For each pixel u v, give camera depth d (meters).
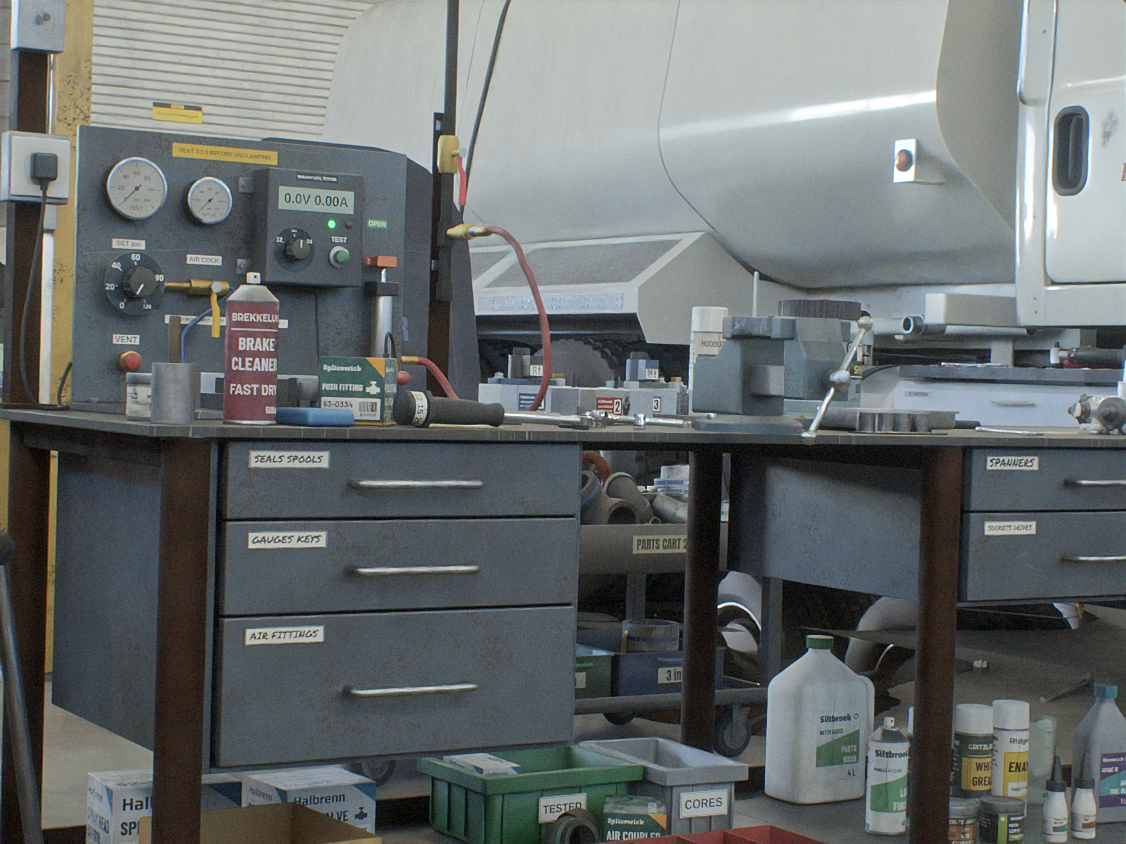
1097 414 3.626
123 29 11.952
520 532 2.835
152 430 2.538
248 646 2.636
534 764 3.567
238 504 2.622
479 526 2.802
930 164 6.563
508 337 10.090
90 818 3.159
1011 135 6.676
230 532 2.618
